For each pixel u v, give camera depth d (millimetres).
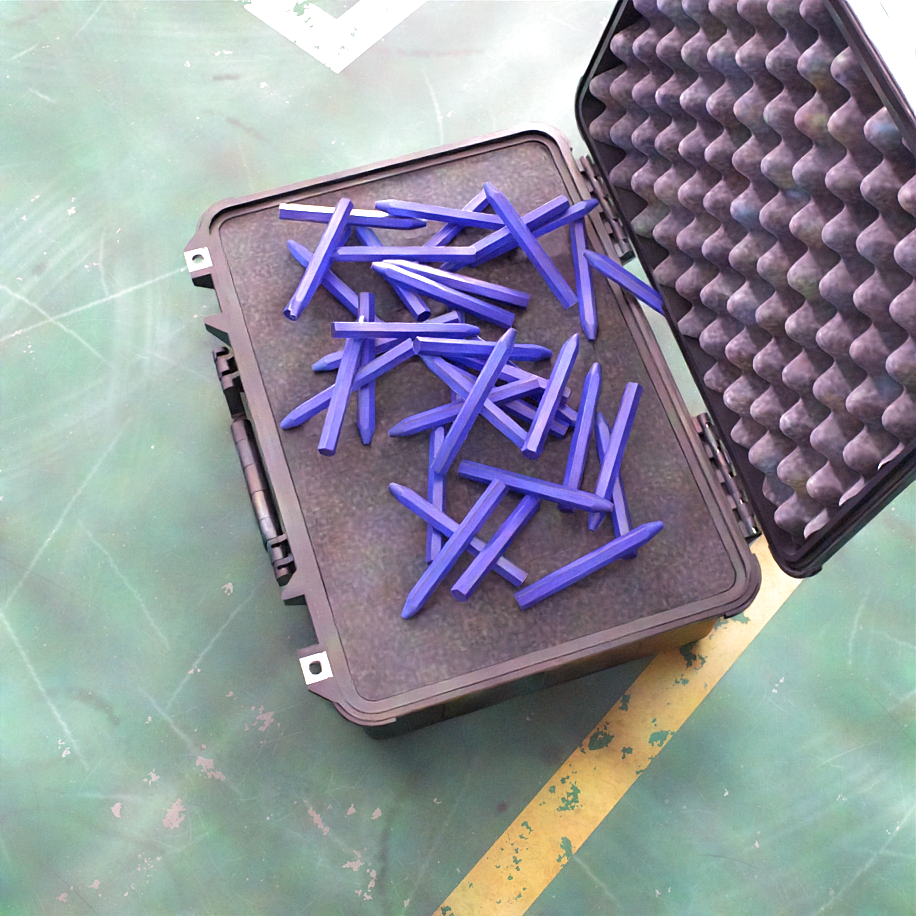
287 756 1089
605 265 1110
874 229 867
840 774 1086
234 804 1072
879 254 868
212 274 1135
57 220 1310
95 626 1134
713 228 1061
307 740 1094
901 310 847
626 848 1060
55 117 1364
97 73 1389
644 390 1097
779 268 967
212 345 1251
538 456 1025
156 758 1087
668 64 1054
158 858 1053
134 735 1095
